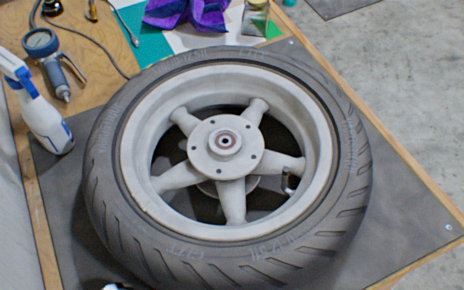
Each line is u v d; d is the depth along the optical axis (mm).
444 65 2070
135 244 539
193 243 545
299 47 909
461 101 1932
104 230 567
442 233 651
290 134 774
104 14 1015
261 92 728
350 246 645
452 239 644
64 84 840
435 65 2073
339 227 545
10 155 745
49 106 701
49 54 886
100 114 674
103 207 571
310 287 611
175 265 521
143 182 631
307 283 615
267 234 549
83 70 905
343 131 628
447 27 2231
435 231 653
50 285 636
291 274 525
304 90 692
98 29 983
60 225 686
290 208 567
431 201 683
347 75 2059
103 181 592
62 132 730
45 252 667
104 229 566
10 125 828
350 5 2361
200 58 735
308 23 2298
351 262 630
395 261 628
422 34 2208
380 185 704
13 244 585
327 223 542
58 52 904
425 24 2253
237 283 515
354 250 641
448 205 684
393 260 629
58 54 901
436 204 679
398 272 625
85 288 624
